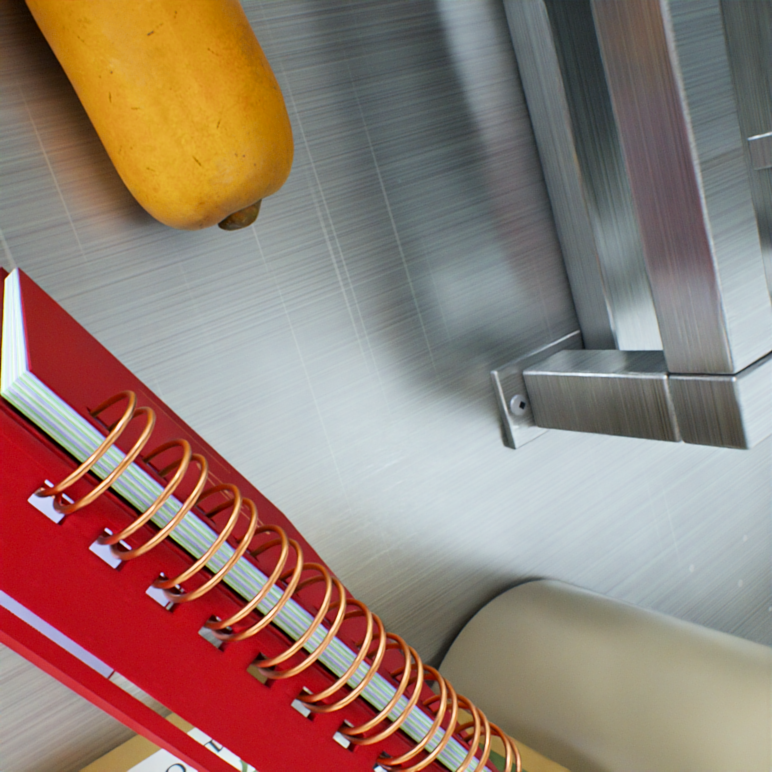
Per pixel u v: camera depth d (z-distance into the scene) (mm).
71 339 155
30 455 87
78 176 233
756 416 254
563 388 308
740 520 419
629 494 371
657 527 383
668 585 390
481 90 311
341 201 280
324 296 279
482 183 314
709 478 402
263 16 261
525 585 330
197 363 255
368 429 291
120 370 190
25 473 87
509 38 317
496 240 319
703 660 254
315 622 101
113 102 204
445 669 308
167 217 221
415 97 294
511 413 323
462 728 131
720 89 235
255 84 211
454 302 309
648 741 238
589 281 325
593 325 333
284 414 273
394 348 296
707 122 233
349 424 287
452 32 302
